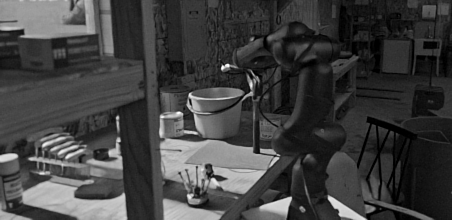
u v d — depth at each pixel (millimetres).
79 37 823
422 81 8101
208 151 1860
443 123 3141
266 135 2004
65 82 719
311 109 1219
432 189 2691
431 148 2626
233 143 1968
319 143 1271
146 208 989
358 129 5021
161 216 1010
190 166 1695
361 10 9521
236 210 1415
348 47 7468
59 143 1495
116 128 2179
